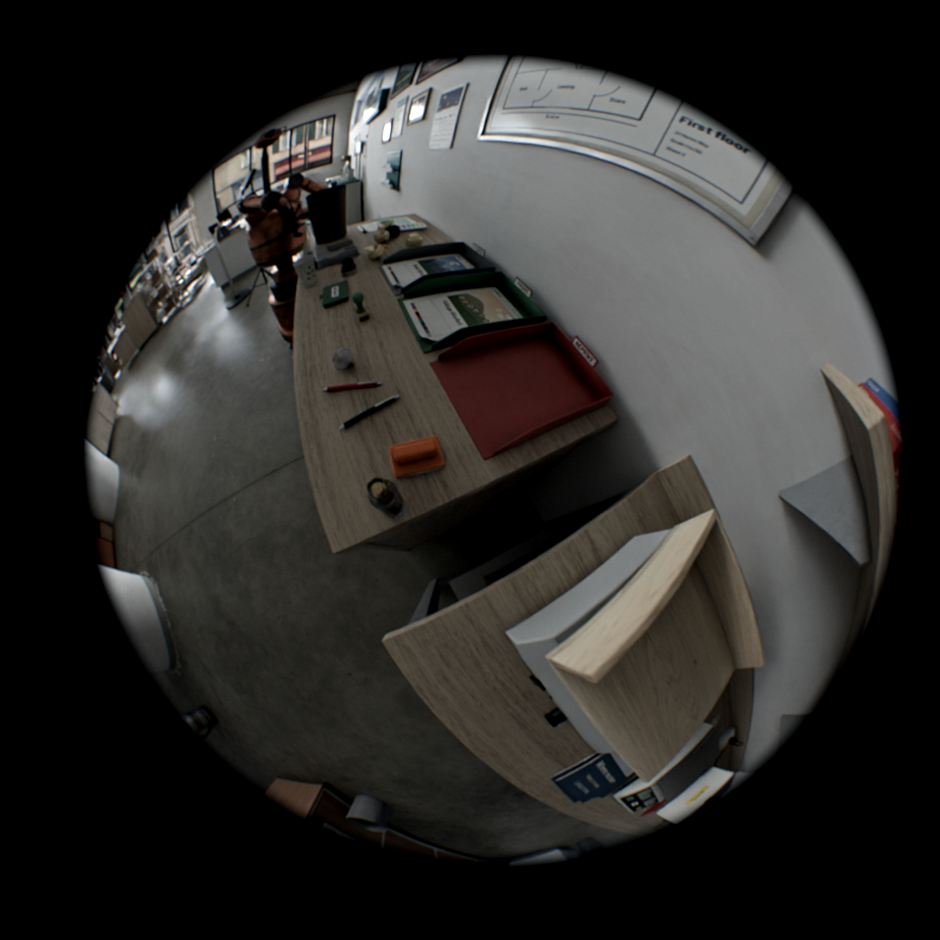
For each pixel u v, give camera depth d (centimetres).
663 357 39.9
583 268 44.7
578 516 80.9
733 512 35.5
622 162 17.6
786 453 22.1
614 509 45.4
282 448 118.4
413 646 30.3
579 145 19.8
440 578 114.2
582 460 77.9
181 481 85.2
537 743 25.1
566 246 44.4
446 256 72.2
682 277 27.5
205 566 75.7
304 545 103.7
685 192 14.4
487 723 26.4
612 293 42.5
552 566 39.2
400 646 29.9
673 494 47.9
